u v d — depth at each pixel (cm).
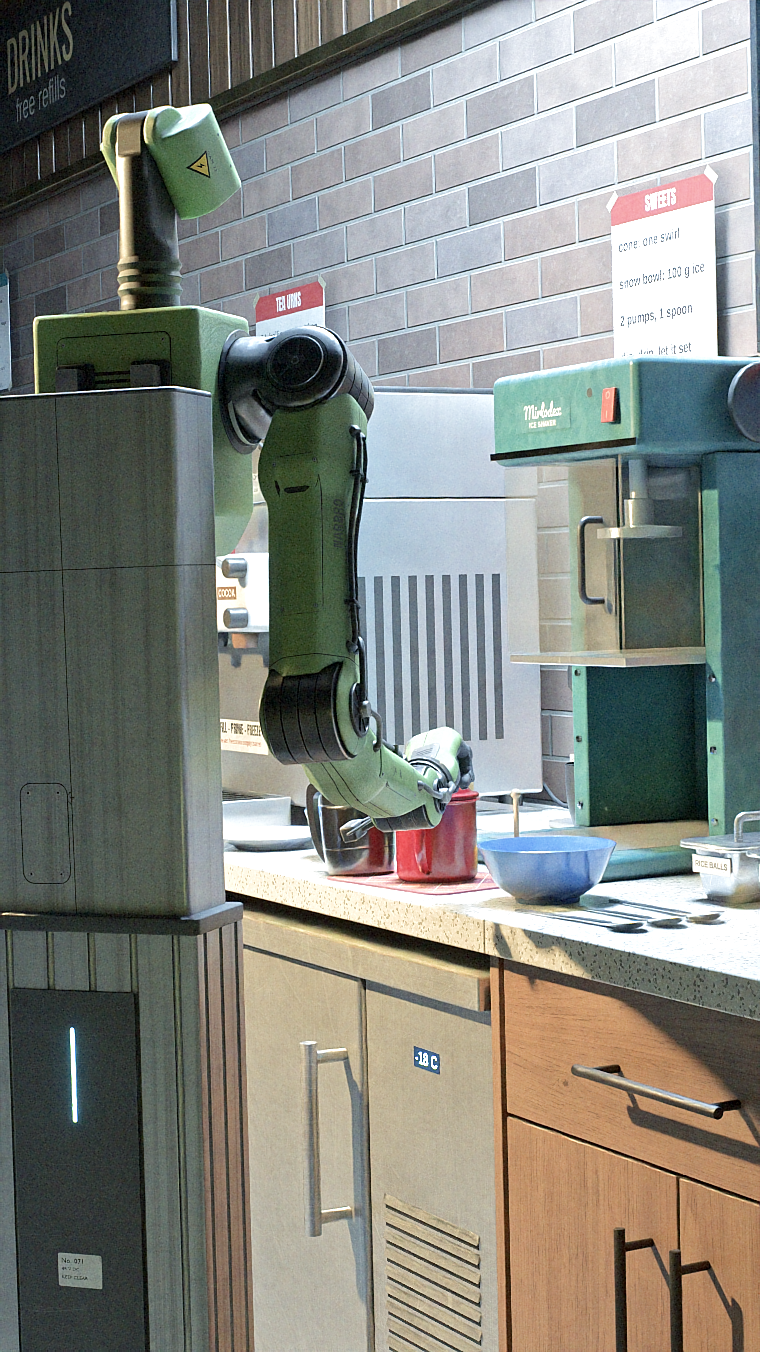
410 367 418.5
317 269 448.9
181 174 233.7
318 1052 285.9
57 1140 219.5
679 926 243.9
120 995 216.6
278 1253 307.6
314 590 221.5
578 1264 243.4
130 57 515.5
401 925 270.2
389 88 421.0
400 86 417.4
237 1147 222.2
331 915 286.0
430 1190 272.1
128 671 216.6
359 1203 286.4
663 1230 229.5
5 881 222.0
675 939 235.2
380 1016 281.2
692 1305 225.6
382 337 427.2
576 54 367.4
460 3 397.1
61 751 219.4
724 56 334.0
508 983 253.5
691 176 342.2
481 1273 262.4
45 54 561.6
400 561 356.3
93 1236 218.7
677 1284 220.8
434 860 281.2
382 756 229.1
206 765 219.7
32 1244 221.0
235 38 472.5
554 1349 248.2
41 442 218.6
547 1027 246.9
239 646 358.9
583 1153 241.7
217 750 222.2
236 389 229.9
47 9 559.3
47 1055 219.5
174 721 215.3
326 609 221.5
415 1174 275.1
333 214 442.2
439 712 360.2
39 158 574.5
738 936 236.1
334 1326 293.9
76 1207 219.2
